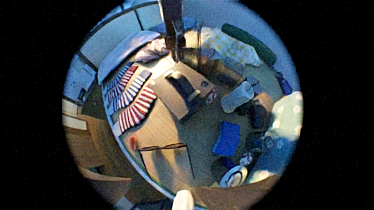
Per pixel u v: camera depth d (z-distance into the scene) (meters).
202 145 0.193
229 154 0.153
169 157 0.188
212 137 0.198
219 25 0.483
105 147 0.648
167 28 0.119
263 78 0.258
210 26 0.571
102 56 0.330
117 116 0.241
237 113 0.213
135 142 0.188
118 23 0.195
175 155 0.189
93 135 0.713
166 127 0.217
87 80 0.372
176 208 0.066
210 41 0.224
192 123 0.216
